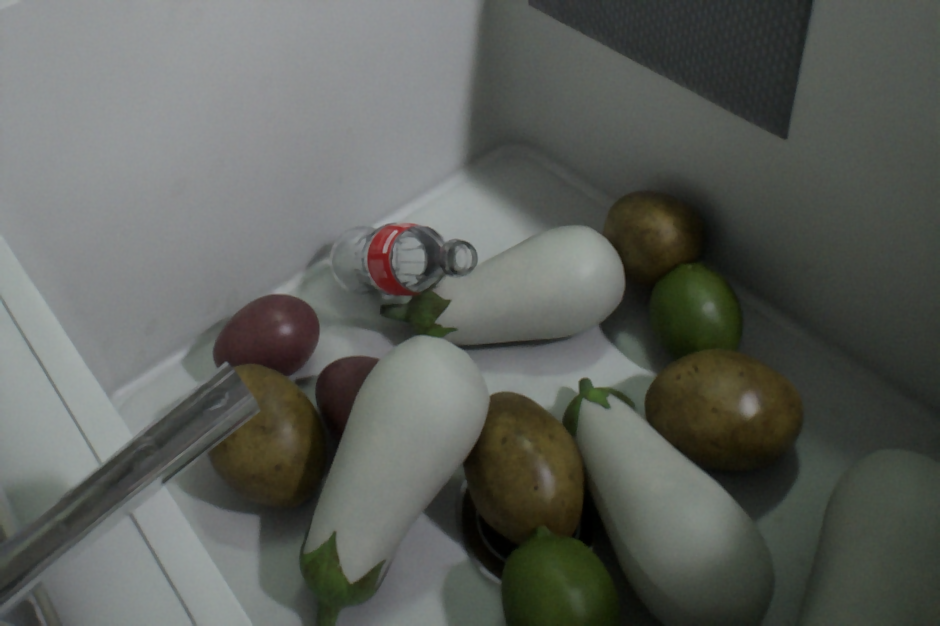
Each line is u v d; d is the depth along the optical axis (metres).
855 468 0.581
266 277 0.798
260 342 0.707
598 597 0.546
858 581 0.535
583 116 0.838
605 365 0.723
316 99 0.762
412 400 0.585
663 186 0.791
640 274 0.729
